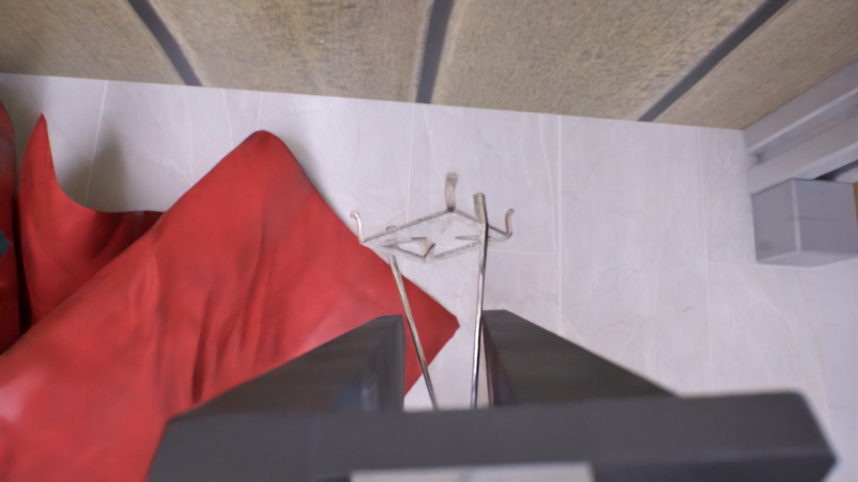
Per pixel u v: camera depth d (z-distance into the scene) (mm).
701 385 314
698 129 345
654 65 279
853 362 327
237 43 277
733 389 315
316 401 73
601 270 322
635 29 250
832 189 305
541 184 330
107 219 236
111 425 201
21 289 289
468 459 58
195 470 64
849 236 300
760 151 339
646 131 342
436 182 324
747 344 321
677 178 338
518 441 59
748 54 265
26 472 181
